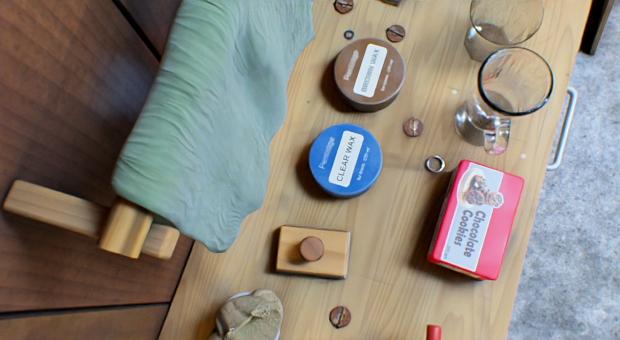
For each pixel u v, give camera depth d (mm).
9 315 374
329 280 709
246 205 498
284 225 701
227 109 358
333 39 779
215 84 324
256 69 402
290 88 765
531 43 770
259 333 646
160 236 315
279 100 478
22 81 311
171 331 701
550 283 1383
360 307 701
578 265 1391
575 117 1470
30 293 386
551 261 1394
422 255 713
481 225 670
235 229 512
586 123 1466
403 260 712
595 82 1489
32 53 313
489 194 678
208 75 315
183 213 339
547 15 778
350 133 711
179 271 709
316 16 787
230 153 398
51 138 352
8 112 308
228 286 711
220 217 453
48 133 348
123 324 573
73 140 377
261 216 729
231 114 370
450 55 770
